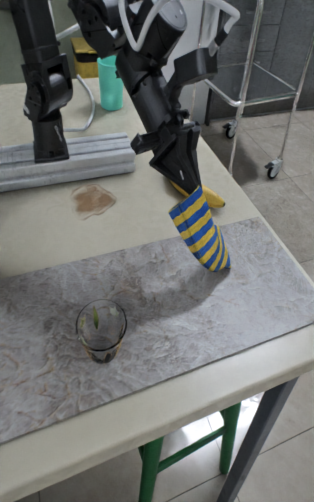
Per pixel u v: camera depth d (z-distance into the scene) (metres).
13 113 0.875
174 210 0.486
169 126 0.444
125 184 0.704
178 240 0.597
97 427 0.386
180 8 0.432
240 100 1.821
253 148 2.482
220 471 1.073
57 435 0.378
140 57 0.434
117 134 0.753
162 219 0.638
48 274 0.524
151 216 0.641
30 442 0.371
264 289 0.537
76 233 0.595
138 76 0.456
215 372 0.441
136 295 0.510
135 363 0.437
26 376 0.415
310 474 1.087
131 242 0.591
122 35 0.451
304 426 1.185
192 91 2.189
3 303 0.483
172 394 0.418
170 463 0.868
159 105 0.453
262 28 2.392
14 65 2.458
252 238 0.616
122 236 0.599
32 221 0.607
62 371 0.423
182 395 0.418
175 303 0.506
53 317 0.474
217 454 1.105
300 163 2.388
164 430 0.403
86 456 0.367
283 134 2.668
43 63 0.554
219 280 0.543
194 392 0.422
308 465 1.104
